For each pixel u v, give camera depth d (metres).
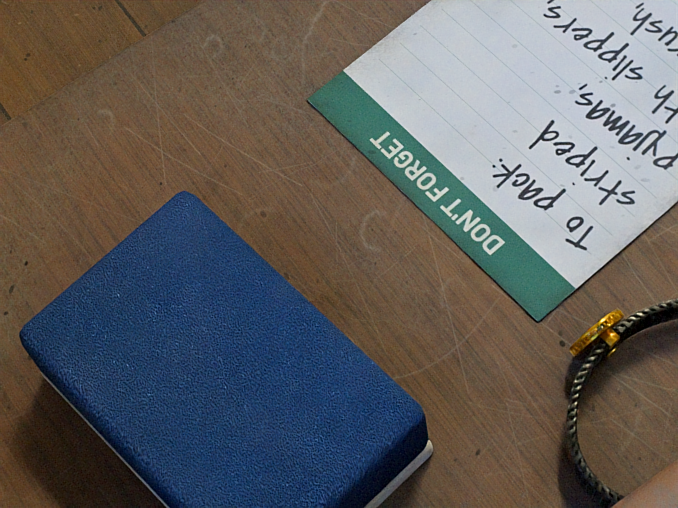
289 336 0.425
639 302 0.456
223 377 0.422
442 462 0.441
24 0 1.101
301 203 0.482
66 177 0.495
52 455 0.454
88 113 0.504
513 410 0.445
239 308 0.431
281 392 0.418
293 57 0.506
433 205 0.476
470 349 0.455
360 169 0.485
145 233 0.444
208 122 0.498
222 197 0.486
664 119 0.480
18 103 1.063
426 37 0.502
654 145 0.476
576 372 0.448
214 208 0.484
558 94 0.488
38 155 0.499
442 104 0.491
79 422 0.457
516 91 0.490
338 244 0.474
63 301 0.437
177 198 0.448
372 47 0.503
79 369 0.427
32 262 0.482
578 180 0.474
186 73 0.507
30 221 0.489
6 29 1.092
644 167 0.473
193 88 0.504
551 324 0.455
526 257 0.465
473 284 0.464
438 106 0.491
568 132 0.481
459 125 0.487
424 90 0.494
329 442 0.411
